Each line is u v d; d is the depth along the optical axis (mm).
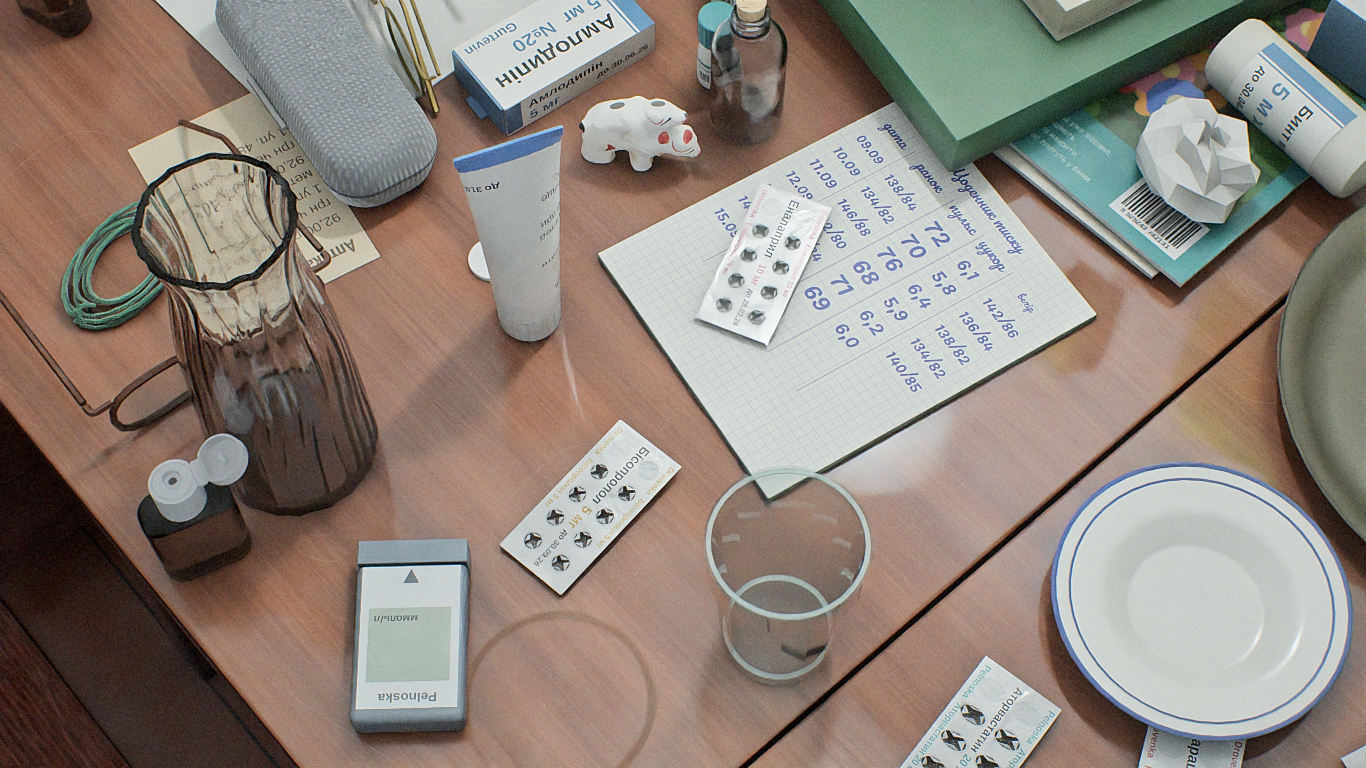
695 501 997
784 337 1036
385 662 937
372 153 1041
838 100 1112
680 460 1008
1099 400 1025
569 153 1095
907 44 1070
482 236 959
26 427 1016
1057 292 1049
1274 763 936
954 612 970
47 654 1764
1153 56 1087
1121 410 1022
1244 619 963
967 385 1023
